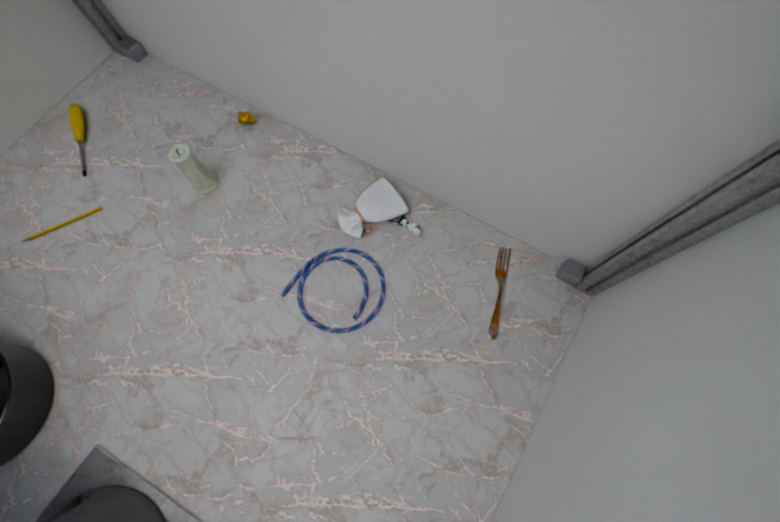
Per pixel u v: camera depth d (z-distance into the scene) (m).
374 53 0.571
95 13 0.889
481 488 0.668
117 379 0.736
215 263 0.808
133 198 0.859
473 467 0.679
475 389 0.721
